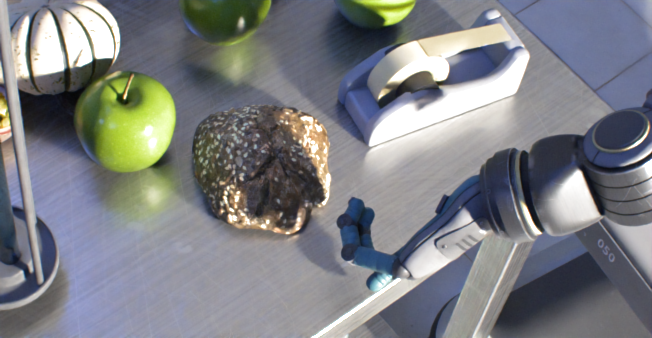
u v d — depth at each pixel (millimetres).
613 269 1275
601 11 2253
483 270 1279
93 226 954
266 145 959
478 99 1047
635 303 1261
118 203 968
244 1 1015
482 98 1049
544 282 1622
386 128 1010
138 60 1049
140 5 1084
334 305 940
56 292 918
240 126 975
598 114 1074
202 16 1017
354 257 901
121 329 908
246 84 1048
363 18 1058
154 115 936
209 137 975
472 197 851
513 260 1239
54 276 899
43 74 957
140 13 1079
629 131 800
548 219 828
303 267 955
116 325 909
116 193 973
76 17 963
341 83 1031
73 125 1004
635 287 1251
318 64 1069
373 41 1090
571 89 1087
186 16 1029
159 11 1082
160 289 930
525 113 1065
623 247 1246
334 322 933
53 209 958
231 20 1016
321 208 987
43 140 993
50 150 988
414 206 998
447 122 1050
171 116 953
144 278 934
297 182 966
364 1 1044
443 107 1029
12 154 982
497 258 1245
